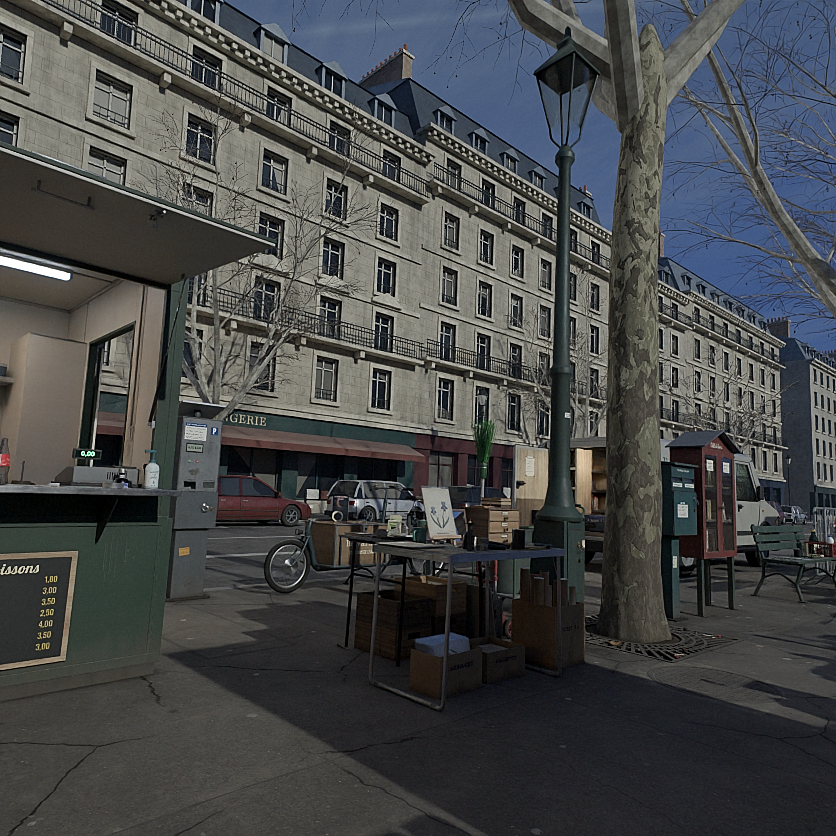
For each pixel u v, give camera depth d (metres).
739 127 12.603
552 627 3.760
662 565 5.634
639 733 2.781
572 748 2.575
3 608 2.911
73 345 4.727
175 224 2.551
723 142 15.771
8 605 2.924
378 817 1.971
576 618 3.905
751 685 3.623
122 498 3.303
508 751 2.513
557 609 3.601
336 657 3.798
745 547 10.343
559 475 4.460
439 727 2.734
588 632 4.863
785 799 2.243
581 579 4.409
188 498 5.562
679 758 2.536
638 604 4.669
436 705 2.950
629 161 5.169
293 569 5.993
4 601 2.915
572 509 4.401
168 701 2.943
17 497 2.987
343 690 3.181
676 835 1.957
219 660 3.649
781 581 8.945
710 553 5.898
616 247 5.155
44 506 3.060
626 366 4.945
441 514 3.564
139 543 3.349
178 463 5.545
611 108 5.660
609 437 5.010
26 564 2.980
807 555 7.659
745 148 12.669
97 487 3.222
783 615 6.078
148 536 3.382
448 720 2.822
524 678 3.524
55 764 2.277
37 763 2.283
